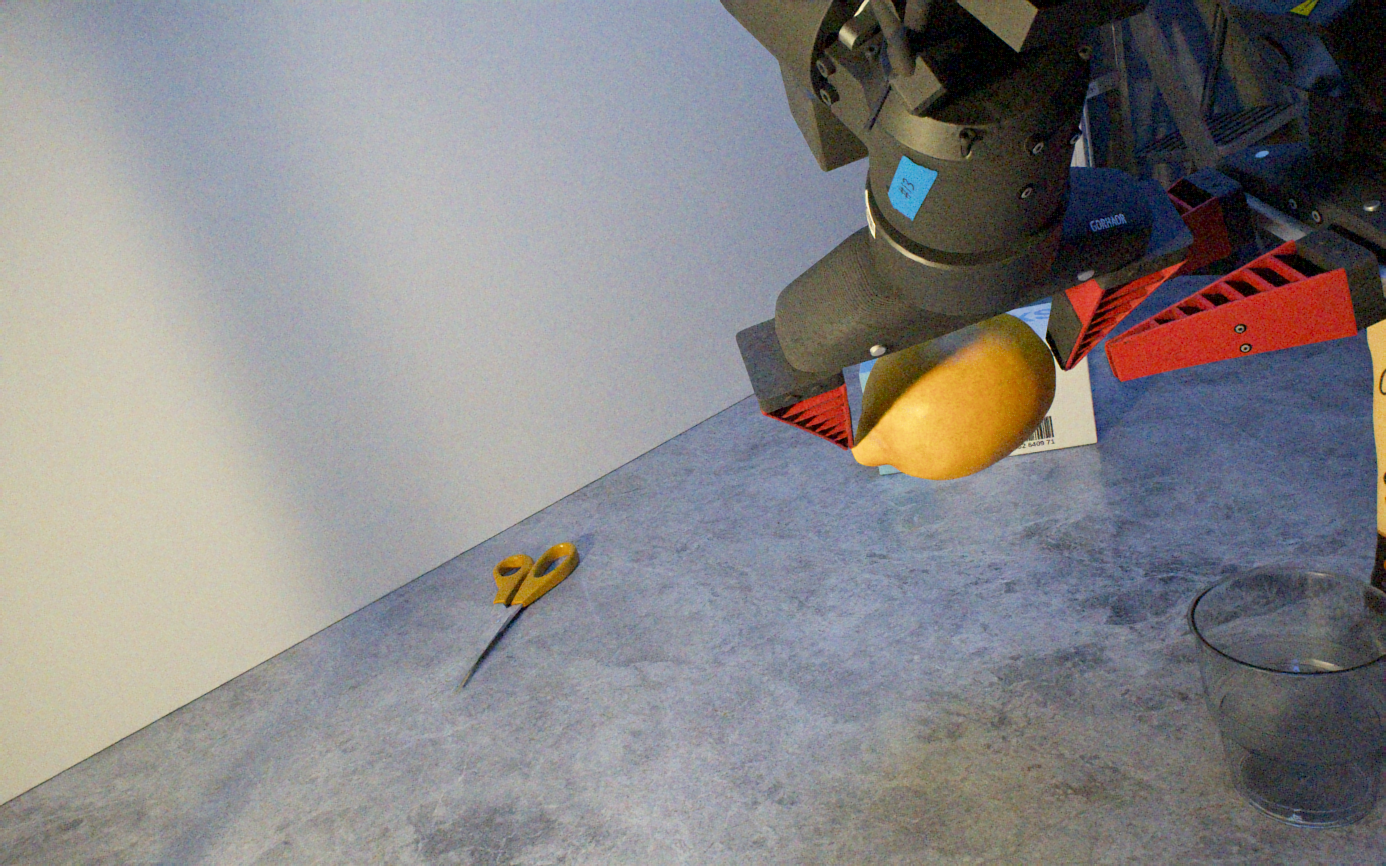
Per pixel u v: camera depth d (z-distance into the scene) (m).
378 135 0.843
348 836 0.581
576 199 0.970
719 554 0.793
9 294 0.692
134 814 0.663
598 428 1.014
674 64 1.026
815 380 0.364
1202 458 0.727
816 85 0.287
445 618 0.816
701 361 1.089
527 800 0.569
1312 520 0.617
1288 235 0.423
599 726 0.618
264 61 0.780
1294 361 0.838
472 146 0.897
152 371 0.754
